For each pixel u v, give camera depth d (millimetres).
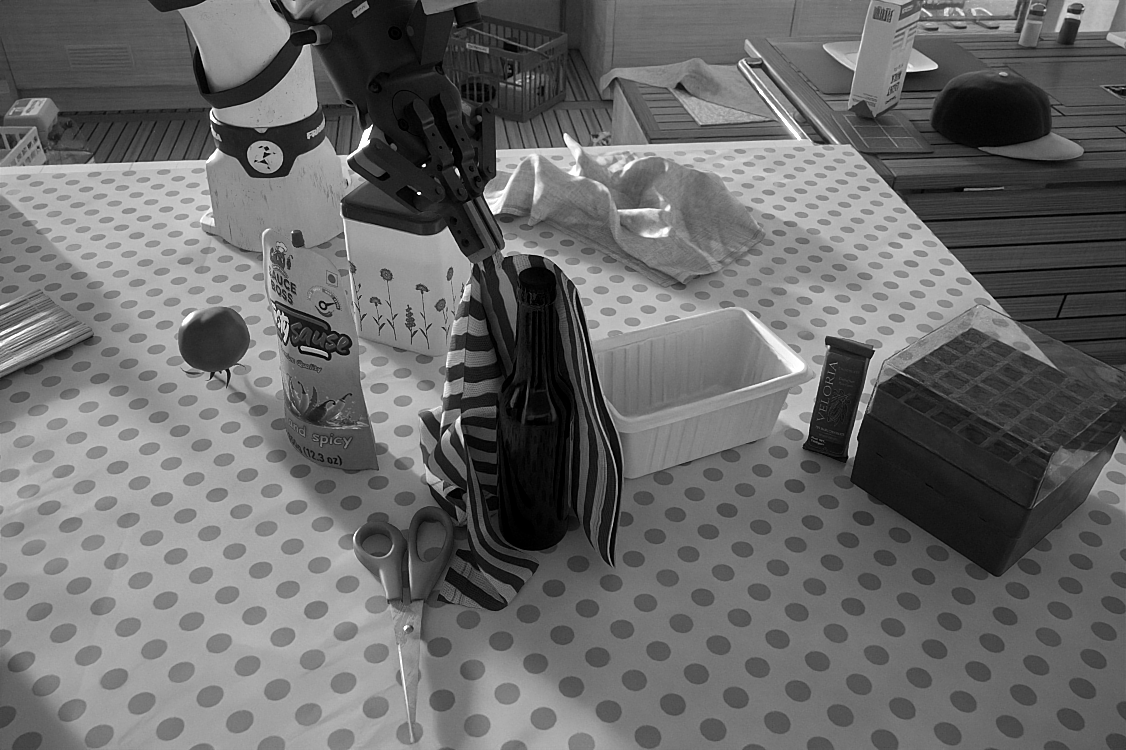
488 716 623
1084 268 1673
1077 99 1839
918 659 666
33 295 983
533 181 1173
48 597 691
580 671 652
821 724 624
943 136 1681
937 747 612
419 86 628
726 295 1039
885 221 1185
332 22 592
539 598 701
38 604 686
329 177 1091
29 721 612
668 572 724
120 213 1154
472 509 708
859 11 4066
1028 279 1671
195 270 1054
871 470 783
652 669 654
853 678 652
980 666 663
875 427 761
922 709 634
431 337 924
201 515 760
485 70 4018
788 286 1057
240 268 1060
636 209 1143
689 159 1316
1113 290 1711
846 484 806
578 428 706
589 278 1060
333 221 1113
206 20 934
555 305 646
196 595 696
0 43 3368
